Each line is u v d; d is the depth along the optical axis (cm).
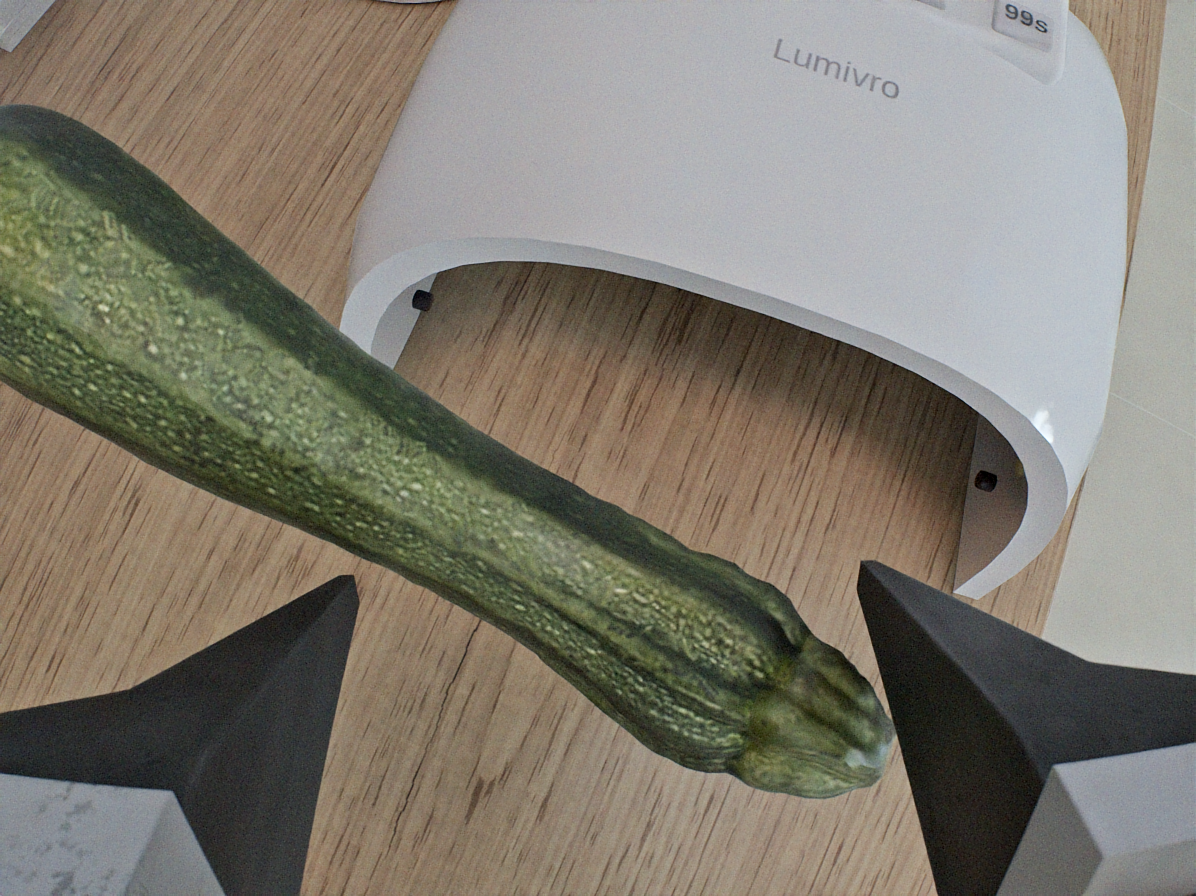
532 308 26.3
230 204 26.4
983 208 16.7
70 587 23.2
